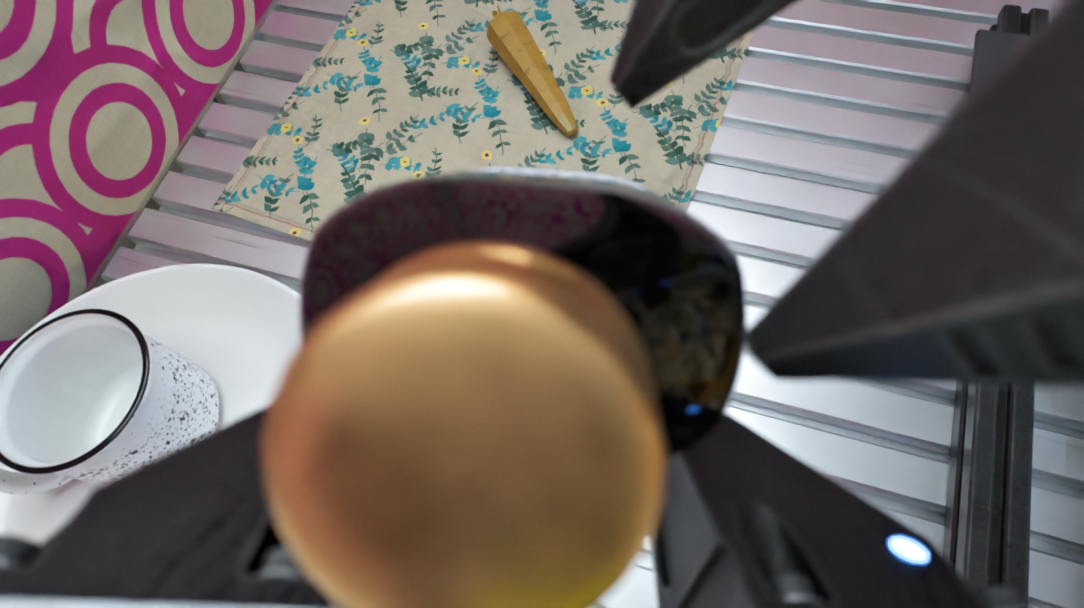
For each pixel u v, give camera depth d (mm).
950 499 387
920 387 426
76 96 458
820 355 67
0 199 427
